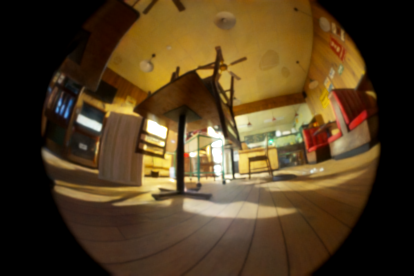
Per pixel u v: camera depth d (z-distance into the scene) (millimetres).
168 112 919
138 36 1393
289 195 439
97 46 169
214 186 1348
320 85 1856
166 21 1260
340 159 765
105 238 64
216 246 160
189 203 557
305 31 957
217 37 1847
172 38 1752
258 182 1283
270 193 602
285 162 3319
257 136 6771
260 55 2244
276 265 52
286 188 614
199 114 1011
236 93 3935
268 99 4095
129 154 1023
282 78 2928
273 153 3518
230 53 2302
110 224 133
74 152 793
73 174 314
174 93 708
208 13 1211
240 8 1023
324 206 154
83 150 1033
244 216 329
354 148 407
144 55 2011
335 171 433
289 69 2474
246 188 973
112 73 2036
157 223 255
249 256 105
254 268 65
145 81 2947
